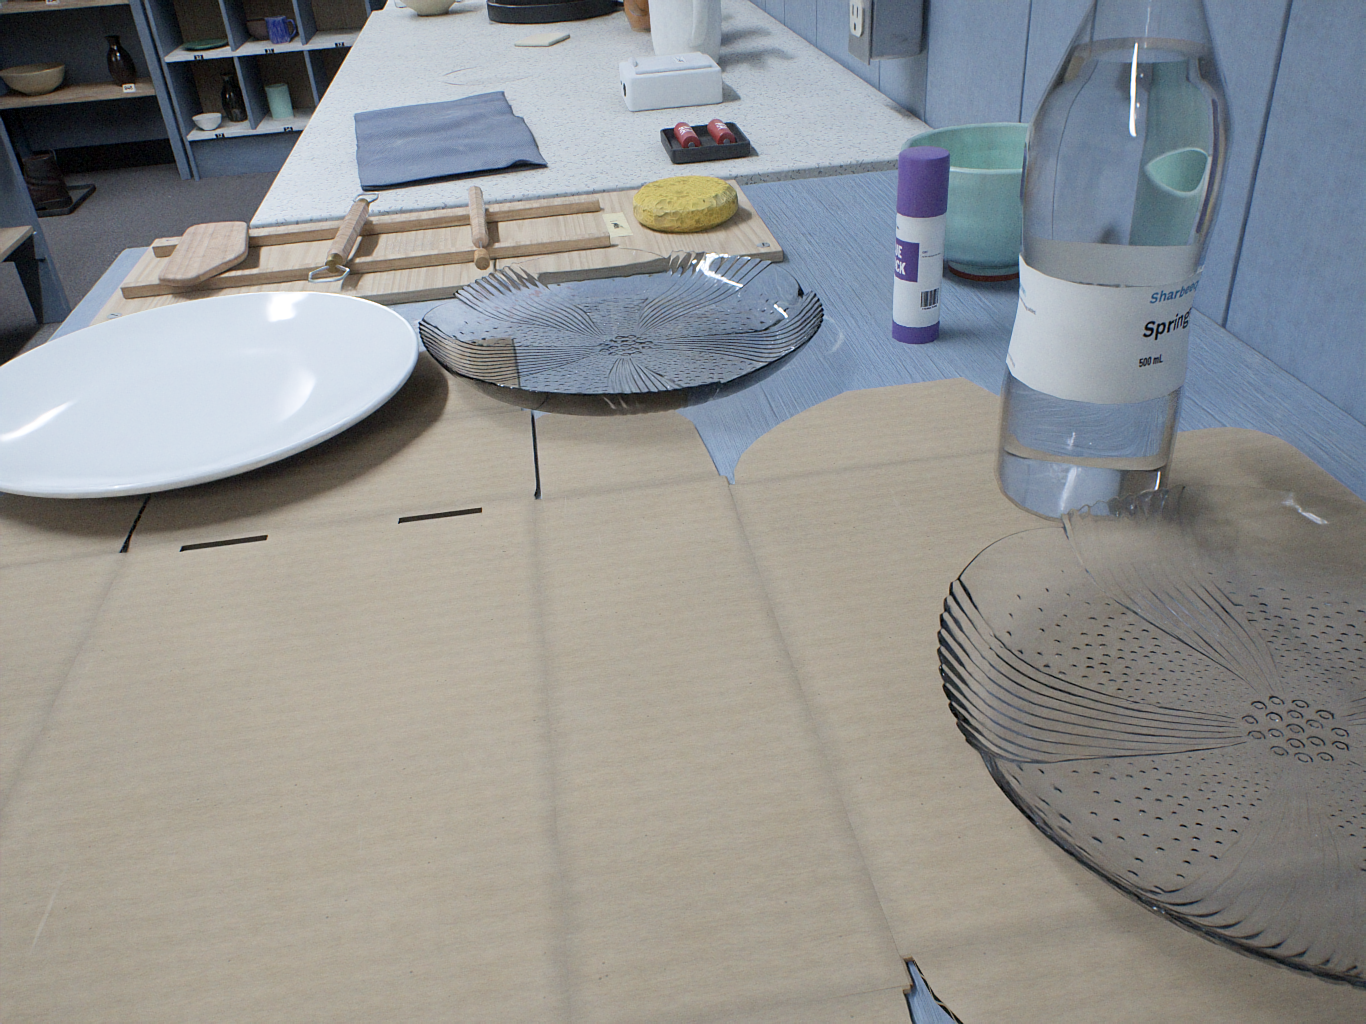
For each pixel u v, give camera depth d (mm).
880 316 600
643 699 350
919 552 408
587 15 1514
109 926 288
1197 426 480
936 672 352
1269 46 505
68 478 471
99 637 394
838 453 472
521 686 358
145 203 4202
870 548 412
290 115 4490
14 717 360
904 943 270
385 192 860
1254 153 526
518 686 358
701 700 348
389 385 506
